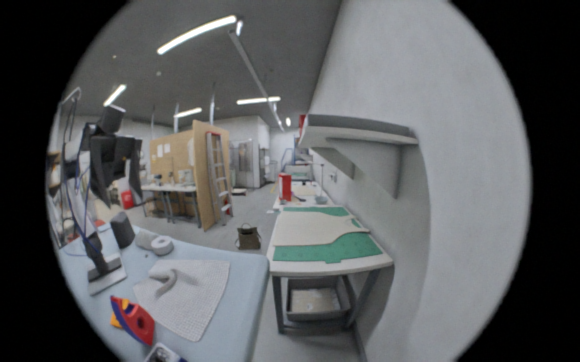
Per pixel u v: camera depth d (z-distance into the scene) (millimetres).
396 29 262
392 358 186
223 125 5047
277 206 1439
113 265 184
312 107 3468
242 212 3118
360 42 609
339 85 1237
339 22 784
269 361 441
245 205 3589
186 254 414
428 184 353
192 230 2139
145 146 3306
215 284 309
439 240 272
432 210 327
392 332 306
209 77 1989
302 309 773
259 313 261
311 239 726
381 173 533
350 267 501
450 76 152
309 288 991
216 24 773
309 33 1130
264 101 3647
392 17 229
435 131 295
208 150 2193
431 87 253
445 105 221
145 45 560
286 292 841
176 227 2149
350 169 1085
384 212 646
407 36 233
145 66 937
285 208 1206
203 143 2114
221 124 5040
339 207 1205
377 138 420
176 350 84
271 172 7997
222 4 524
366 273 737
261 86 1963
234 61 1666
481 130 109
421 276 307
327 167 2042
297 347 565
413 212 428
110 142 112
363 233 751
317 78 2350
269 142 7531
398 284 421
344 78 1068
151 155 2550
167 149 2504
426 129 337
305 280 979
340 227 841
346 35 763
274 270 510
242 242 1781
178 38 761
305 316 685
